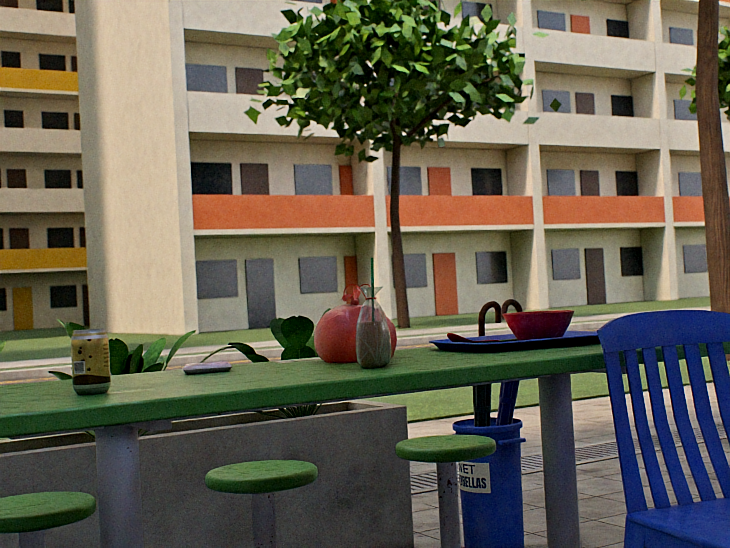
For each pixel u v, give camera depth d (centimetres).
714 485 427.6
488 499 331.1
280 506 324.2
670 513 195.6
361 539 338.8
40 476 286.5
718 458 210.3
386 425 346.0
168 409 163.3
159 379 204.2
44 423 153.2
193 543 308.7
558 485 243.0
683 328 216.8
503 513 331.2
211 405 167.1
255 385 177.6
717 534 177.9
